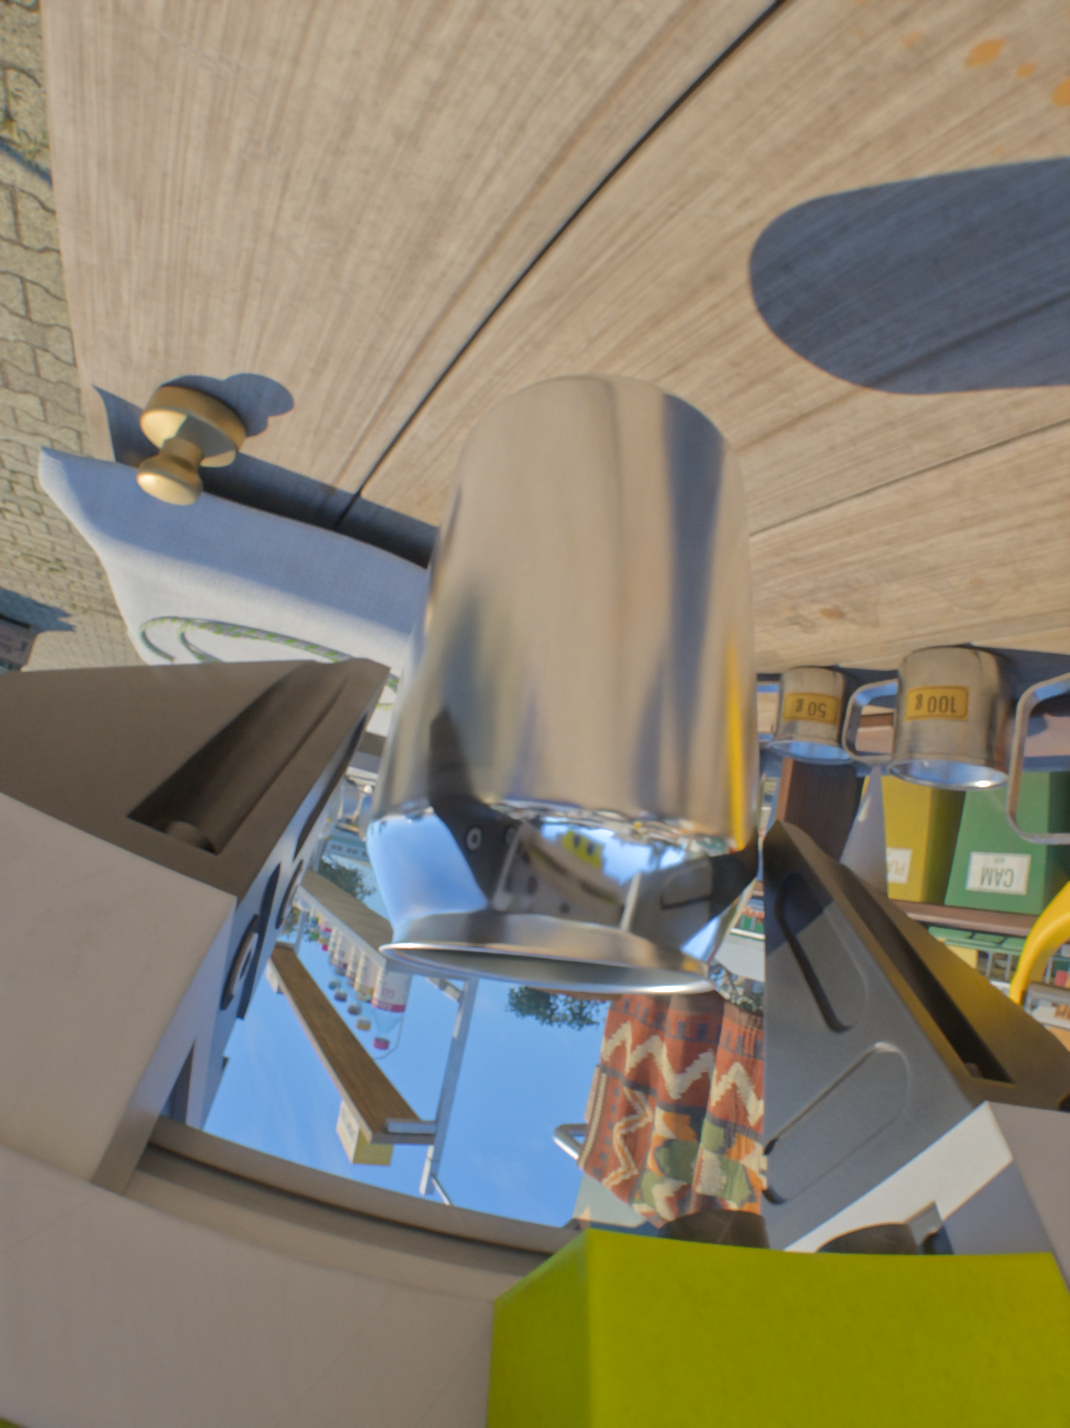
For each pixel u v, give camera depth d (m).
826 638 0.338
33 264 1.032
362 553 0.317
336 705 0.079
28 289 1.105
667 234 0.134
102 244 0.154
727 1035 0.528
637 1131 0.586
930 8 0.071
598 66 0.097
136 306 0.181
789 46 0.085
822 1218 0.064
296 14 0.090
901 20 0.075
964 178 0.099
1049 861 2.227
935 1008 0.076
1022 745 0.269
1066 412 0.148
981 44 0.074
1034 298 0.120
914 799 2.874
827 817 0.523
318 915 1.780
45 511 2.387
